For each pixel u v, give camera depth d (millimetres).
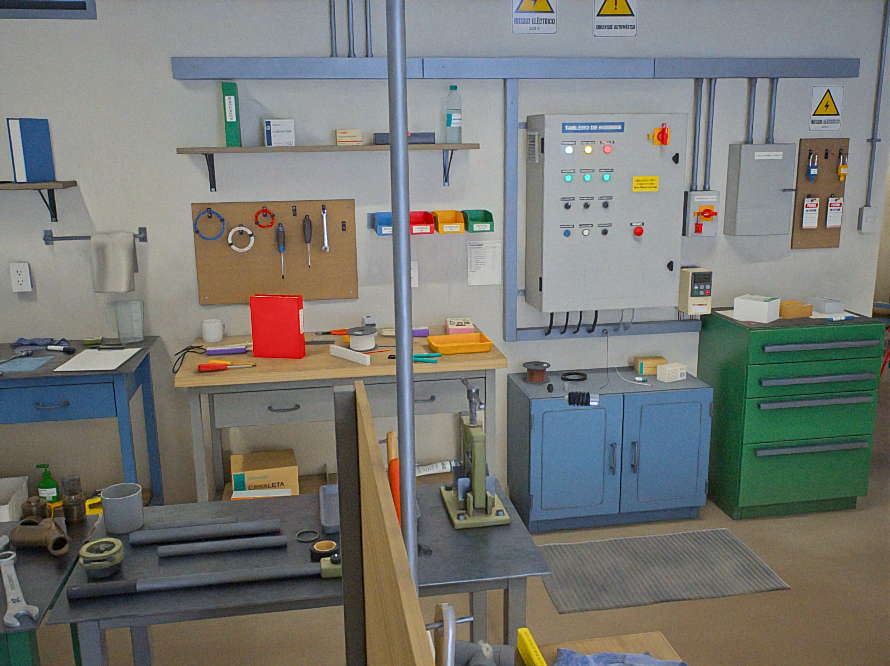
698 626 2854
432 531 1717
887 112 3755
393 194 787
